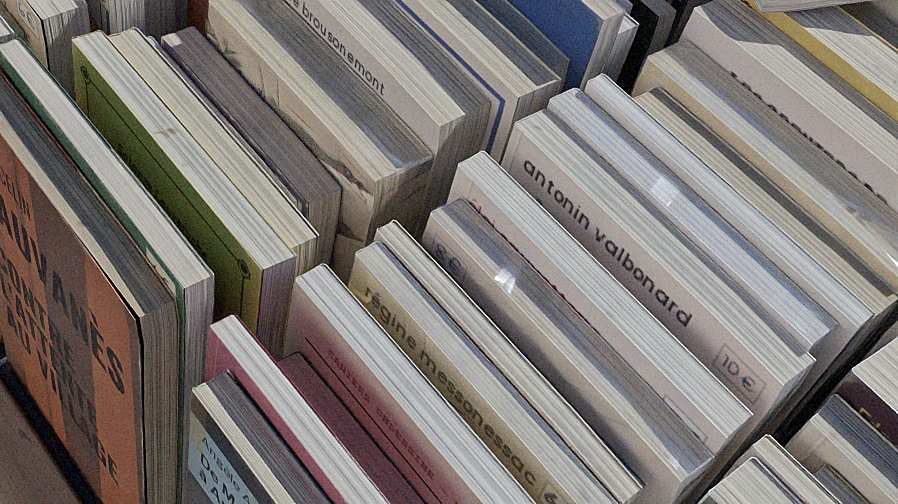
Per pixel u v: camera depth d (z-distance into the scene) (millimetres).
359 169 422
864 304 382
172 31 516
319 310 377
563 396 384
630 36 458
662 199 402
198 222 411
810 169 417
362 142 427
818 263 391
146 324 370
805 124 426
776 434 445
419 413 358
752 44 438
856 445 358
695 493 422
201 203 401
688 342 390
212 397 356
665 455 357
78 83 451
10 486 525
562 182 408
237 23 456
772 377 365
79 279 397
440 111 426
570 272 385
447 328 382
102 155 393
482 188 403
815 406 478
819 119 420
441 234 401
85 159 391
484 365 375
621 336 373
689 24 450
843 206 406
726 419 358
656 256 388
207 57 468
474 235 400
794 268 387
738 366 375
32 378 536
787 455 358
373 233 442
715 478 416
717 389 365
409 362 370
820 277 387
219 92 456
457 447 353
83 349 434
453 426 357
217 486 375
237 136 448
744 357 371
